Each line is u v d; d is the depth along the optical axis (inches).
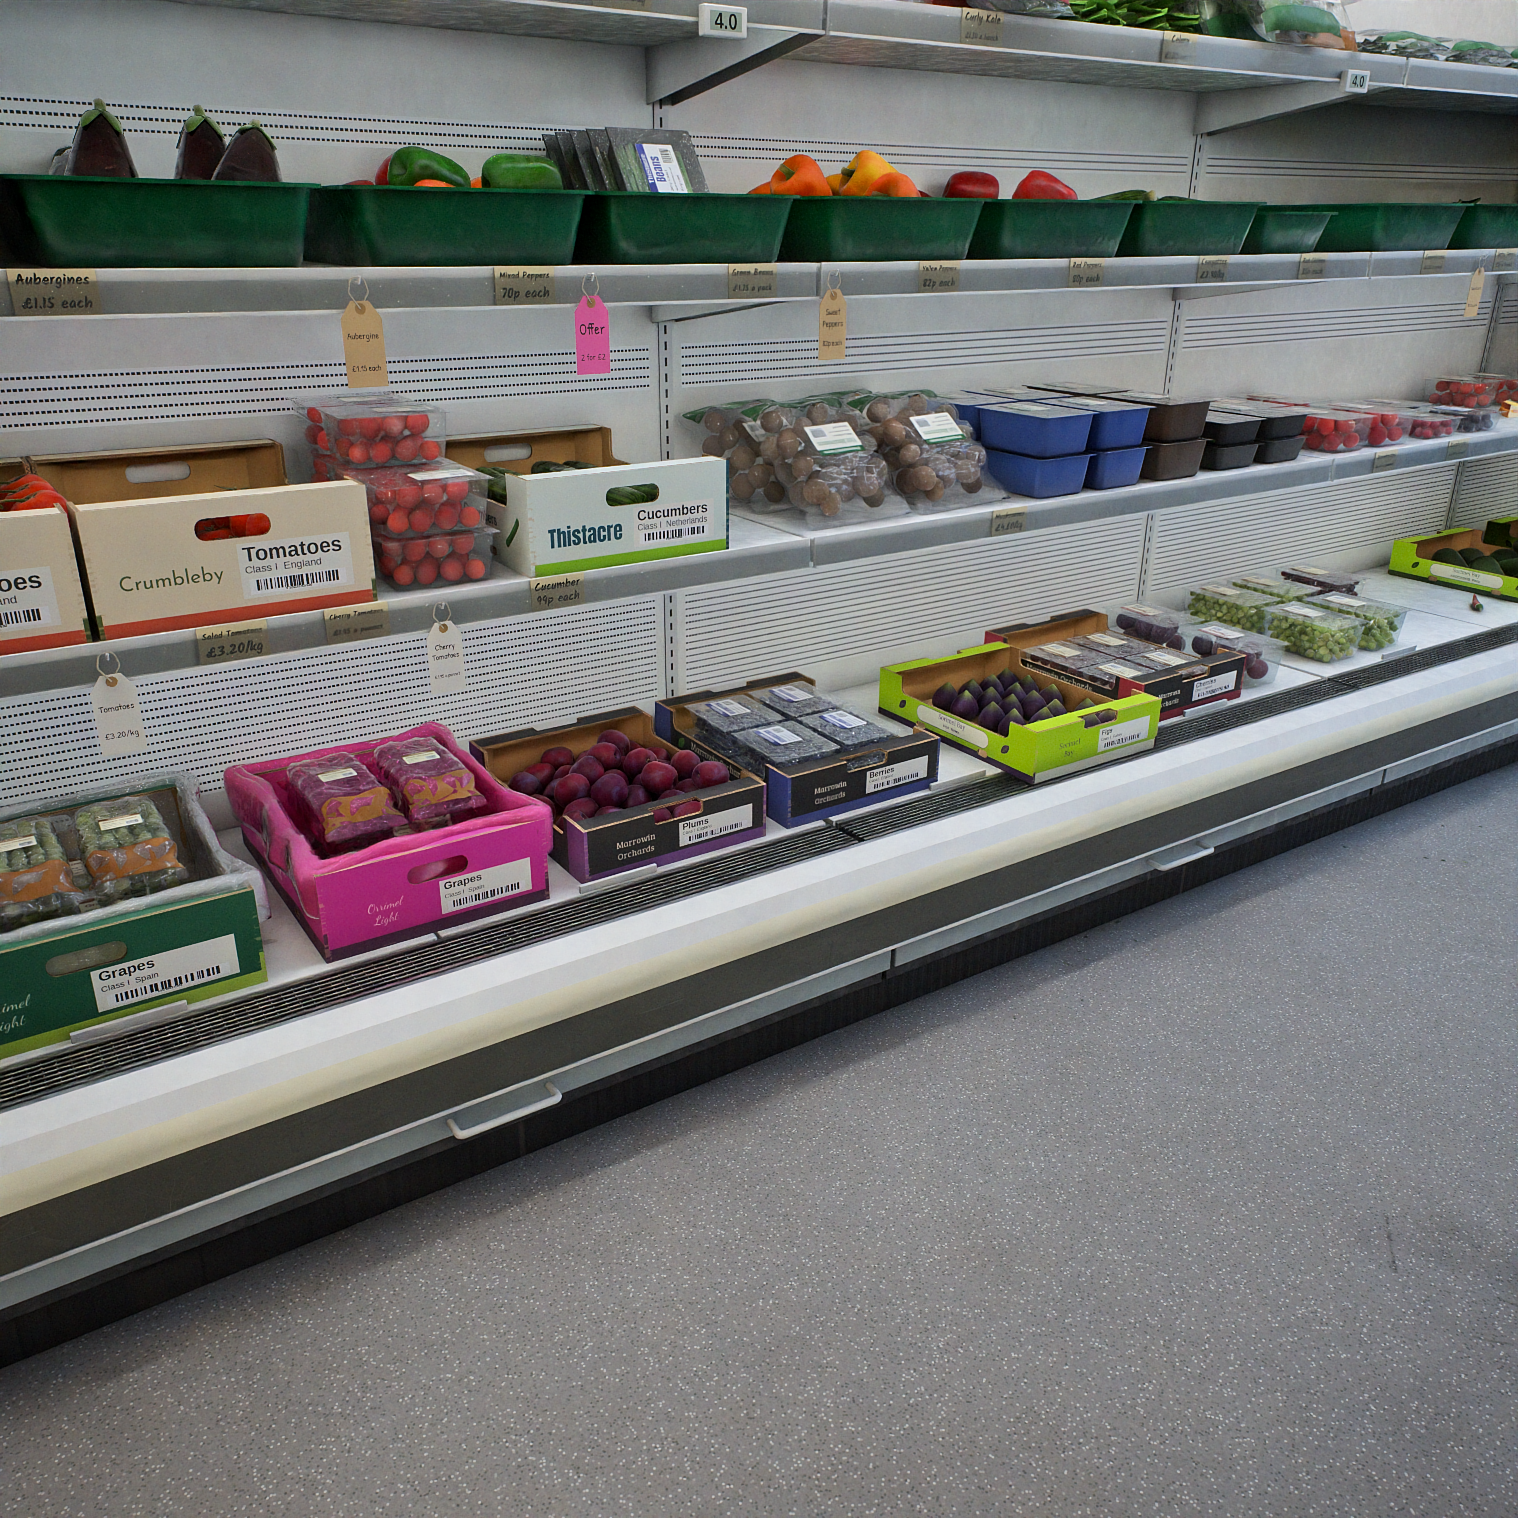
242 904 59.25
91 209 50.17
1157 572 117.21
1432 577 132.11
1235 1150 67.07
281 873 67.31
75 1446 50.79
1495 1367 54.68
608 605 86.20
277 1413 52.10
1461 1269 59.70
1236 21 83.57
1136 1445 50.95
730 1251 60.21
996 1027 77.09
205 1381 53.53
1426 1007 79.50
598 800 75.52
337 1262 59.53
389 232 56.60
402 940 64.52
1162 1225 62.01
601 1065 65.47
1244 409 99.44
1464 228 102.95
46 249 50.34
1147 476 91.24
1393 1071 73.47
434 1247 60.39
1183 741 90.52
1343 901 91.84
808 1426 51.58
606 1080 66.98
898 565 99.48
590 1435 51.16
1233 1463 50.29
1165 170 101.90
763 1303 57.35
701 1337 55.60
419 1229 61.46
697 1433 51.26
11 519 51.36
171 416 67.90
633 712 85.51
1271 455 96.97
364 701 78.78
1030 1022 77.60
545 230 60.25
